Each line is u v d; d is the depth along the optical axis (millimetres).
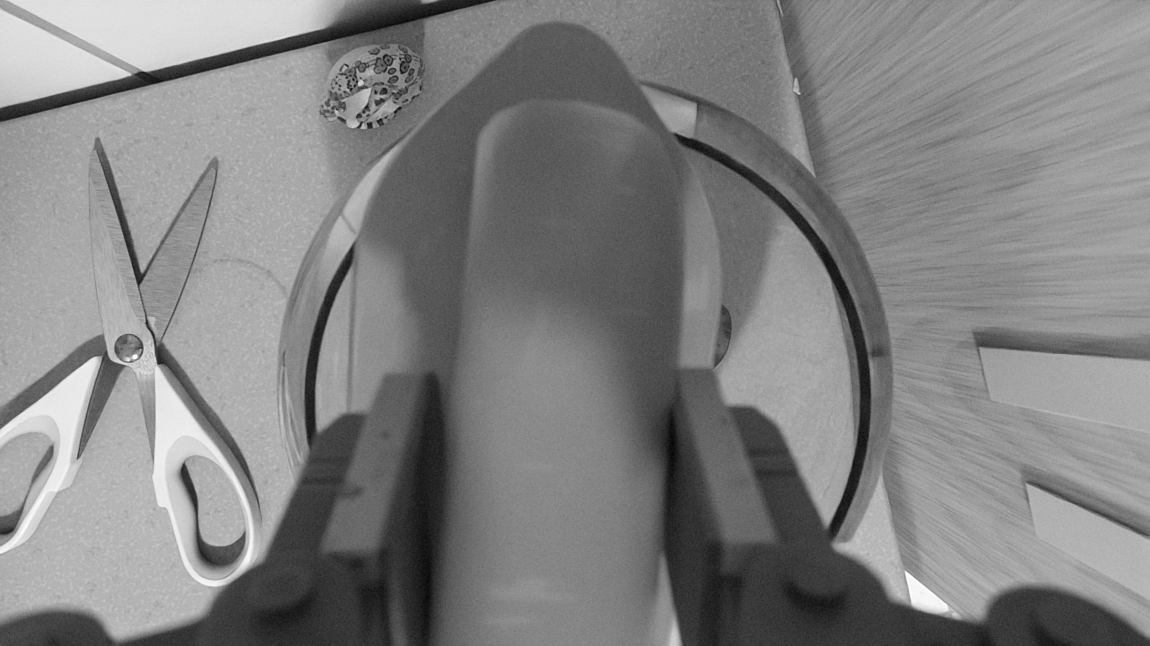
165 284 399
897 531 440
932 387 350
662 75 401
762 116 402
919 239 328
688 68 401
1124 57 195
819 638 67
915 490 399
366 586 80
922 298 338
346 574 74
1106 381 228
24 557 411
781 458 98
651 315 97
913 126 310
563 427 94
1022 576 309
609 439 95
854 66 350
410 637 87
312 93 401
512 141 104
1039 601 71
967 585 363
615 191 99
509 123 107
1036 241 248
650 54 400
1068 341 244
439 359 140
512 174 100
